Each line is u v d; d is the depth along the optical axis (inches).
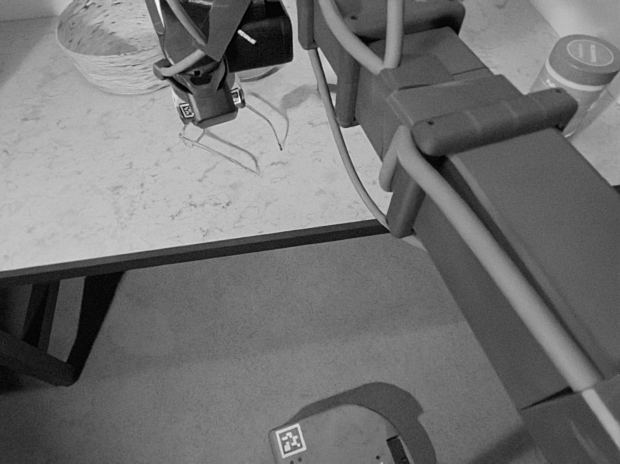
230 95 14.83
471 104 5.43
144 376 47.41
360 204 26.07
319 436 38.21
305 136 29.47
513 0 39.51
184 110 20.90
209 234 24.93
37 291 43.91
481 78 5.81
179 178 27.41
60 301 52.68
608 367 3.61
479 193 4.71
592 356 3.68
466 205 4.43
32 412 45.32
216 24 10.88
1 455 42.97
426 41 6.49
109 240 24.76
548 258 4.22
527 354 4.45
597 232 4.39
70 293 53.29
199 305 52.22
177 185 27.08
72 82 33.17
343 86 7.20
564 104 5.16
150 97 32.02
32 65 34.52
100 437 43.90
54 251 24.37
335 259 55.72
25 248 24.50
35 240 24.81
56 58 35.02
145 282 54.08
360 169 27.69
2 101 31.99
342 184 26.98
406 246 56.74
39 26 37.83
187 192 26.74
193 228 25.18
